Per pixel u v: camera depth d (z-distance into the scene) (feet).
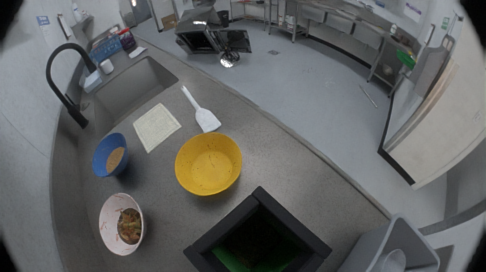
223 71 7.155
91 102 2.078
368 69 7.465
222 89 1.838
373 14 4.846
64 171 0.989
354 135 4.869
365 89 6.303
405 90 4.032
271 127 1.498
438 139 2.054
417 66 2.136
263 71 7.001
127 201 1.009
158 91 2.868
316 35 8.974
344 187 1.130
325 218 1.016
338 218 1.000
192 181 1.155
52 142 0.974
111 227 0.896
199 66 7.606
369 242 0.677
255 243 3.218
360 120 5.228
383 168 4.067
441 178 3.191
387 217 0.901
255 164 1.303
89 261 0.621
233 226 1.017
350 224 0.956
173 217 1.083
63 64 1.774
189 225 1.051
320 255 0.842
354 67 7.445
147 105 1.798
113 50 3.598
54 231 0.474
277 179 1.222
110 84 2.474
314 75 6.799
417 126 2.635
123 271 0.781
